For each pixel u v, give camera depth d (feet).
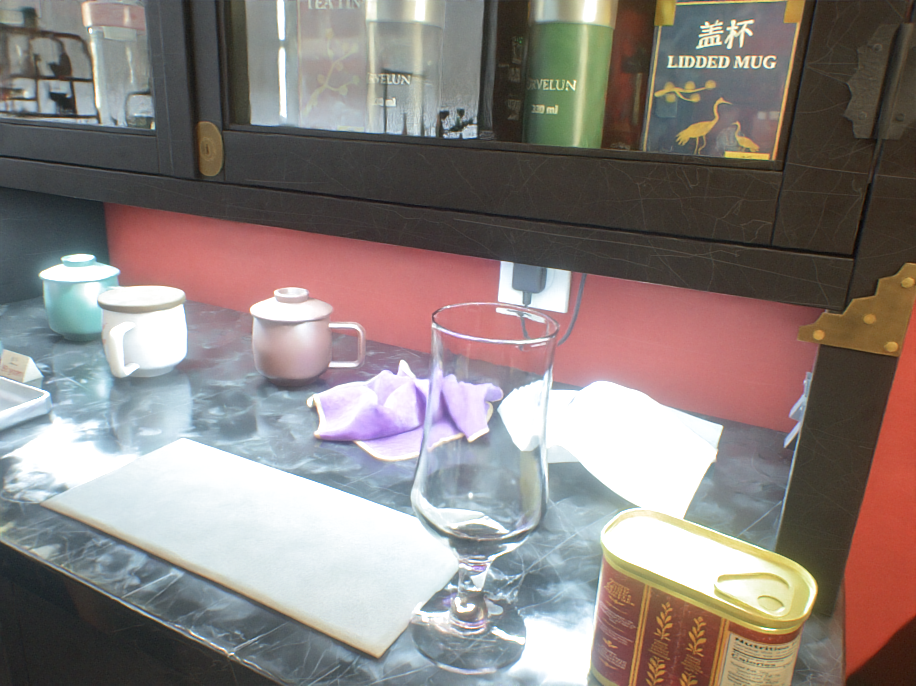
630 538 1.232
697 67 1.809
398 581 1.489
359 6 2.307
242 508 1.728
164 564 1.520
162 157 2.030
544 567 1.573
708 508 1.849
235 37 2.961
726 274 1.387
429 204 1.660
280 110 2.949
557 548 1.644
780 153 1.298
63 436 2.063
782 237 1.324
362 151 1.709
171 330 2.495
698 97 1.824
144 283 3.690
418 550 1.597
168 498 1.756
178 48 1.872
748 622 1.054
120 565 1.510
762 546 1.694
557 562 1.593
